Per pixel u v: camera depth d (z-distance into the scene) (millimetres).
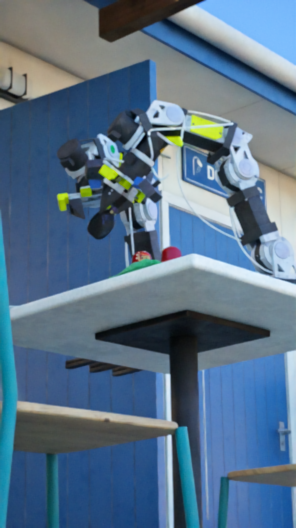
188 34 4845
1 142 4325
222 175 2469
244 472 2556
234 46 4940
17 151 4266
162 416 3666
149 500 3585
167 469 5034
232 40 4910
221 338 2379
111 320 2266
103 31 4354
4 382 1644
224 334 2345
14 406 1637
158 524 3546
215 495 5277
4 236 4205
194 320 2226
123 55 4935
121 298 2110
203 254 5584
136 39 4801
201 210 5617
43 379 3944
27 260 4112
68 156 2488
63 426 1819
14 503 3893
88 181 2505
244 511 5422
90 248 3956
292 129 5740
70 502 3759
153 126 2438
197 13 4728
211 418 5370
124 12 4299
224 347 2522
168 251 2164
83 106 4126
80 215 2426
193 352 2338
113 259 3887
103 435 1921
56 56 4929
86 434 1905
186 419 2292
